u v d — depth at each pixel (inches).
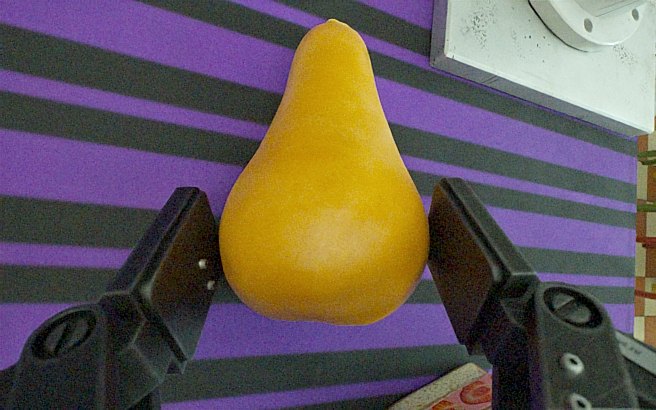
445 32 6.00
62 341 2.06
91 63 4.26
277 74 5.24
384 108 6.01
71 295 4.08
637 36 8.49
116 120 4.34
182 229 2.88
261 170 3.24
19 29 3.98
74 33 4.20
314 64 4.14
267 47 5.19
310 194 2.83
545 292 2.36
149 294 2.32
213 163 4.80
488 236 2.65
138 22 4.49
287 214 2.80
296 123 3.55
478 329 2.84
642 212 62.34
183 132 4.66
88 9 4.27
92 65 4.26
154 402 2.49
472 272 2.76
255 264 2.91
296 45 5.38
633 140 9.26
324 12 5.61
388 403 5.81
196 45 4.77
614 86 7.98
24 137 3.96
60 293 4.04
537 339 2.00
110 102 4.32
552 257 7.70
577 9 6.86
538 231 7.54
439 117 6.52
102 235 4.23
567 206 7.99
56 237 4.04
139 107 4.45
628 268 8.92
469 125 6.82
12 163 3.91
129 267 2.39
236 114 4.96
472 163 6.82
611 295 8.56
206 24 4.84
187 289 2.94
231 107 4.93
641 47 8.55
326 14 5.62
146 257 2.48
